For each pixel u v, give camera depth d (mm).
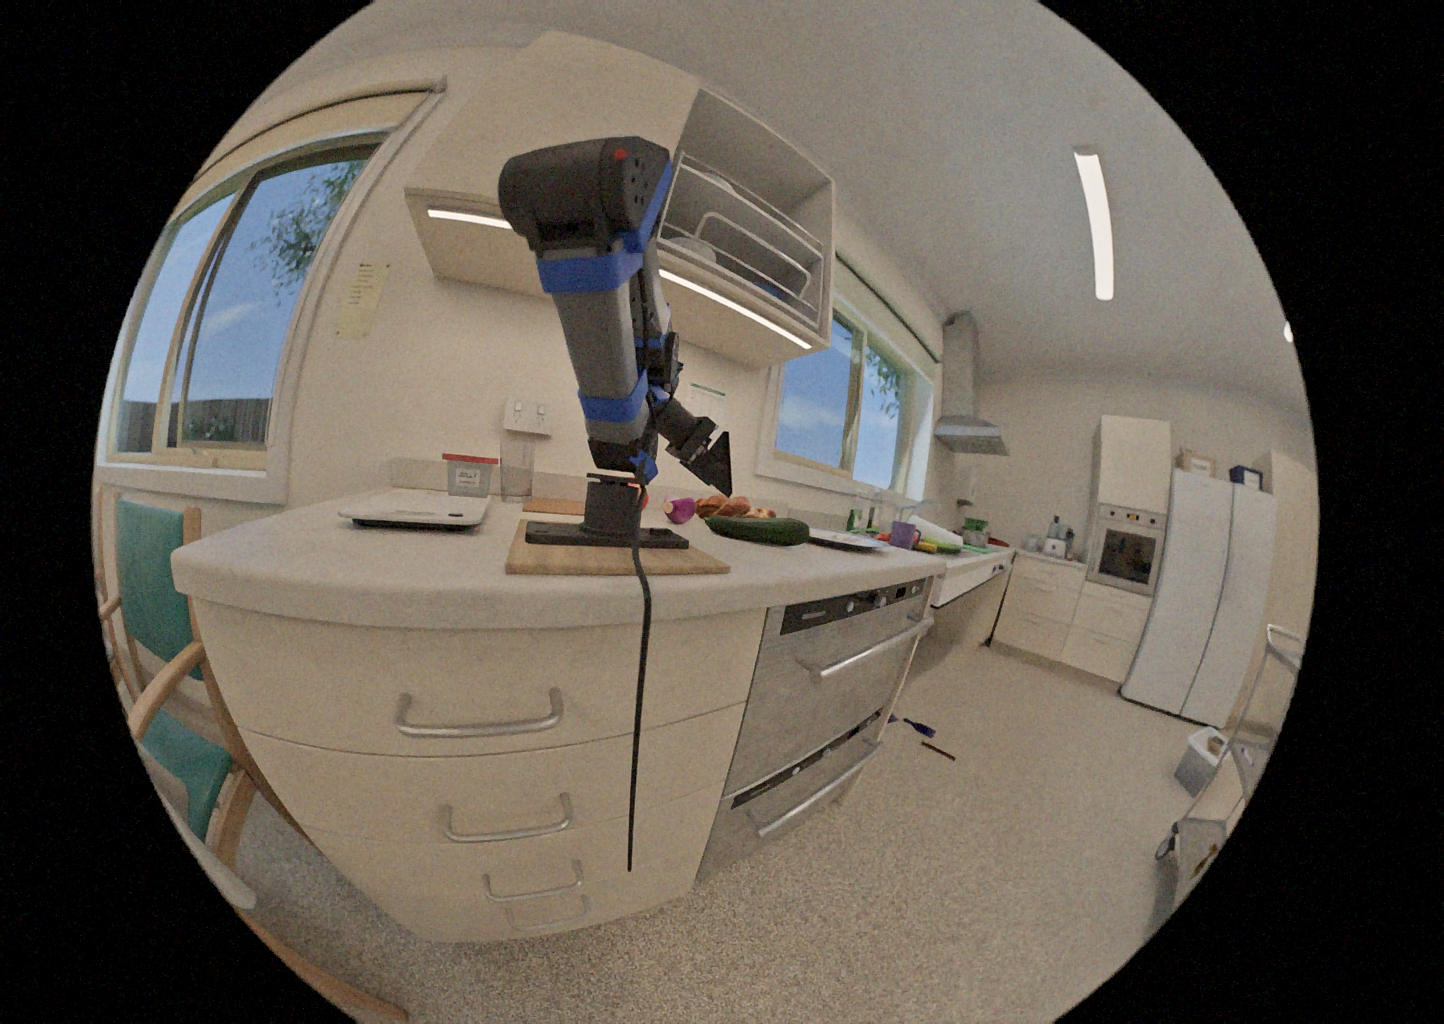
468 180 263
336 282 339
